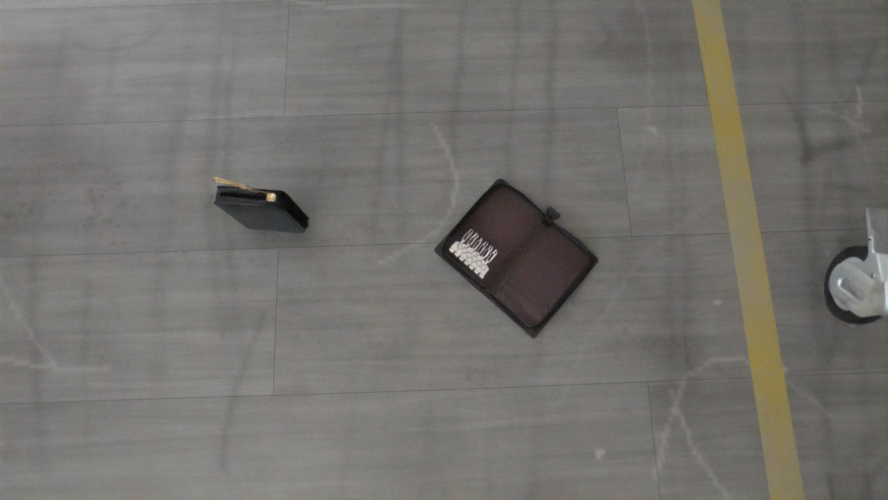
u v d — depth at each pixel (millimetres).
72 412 632
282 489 614
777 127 718
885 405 636
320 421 631
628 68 737
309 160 705
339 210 690
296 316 659
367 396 638
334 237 682
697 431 629
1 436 626
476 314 660
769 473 618
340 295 665
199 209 690
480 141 712
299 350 649
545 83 732
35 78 732
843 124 720
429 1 761
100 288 666
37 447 623
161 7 757
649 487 615
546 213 672
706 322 658
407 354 649
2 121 717
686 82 733
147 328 655
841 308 631
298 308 661
